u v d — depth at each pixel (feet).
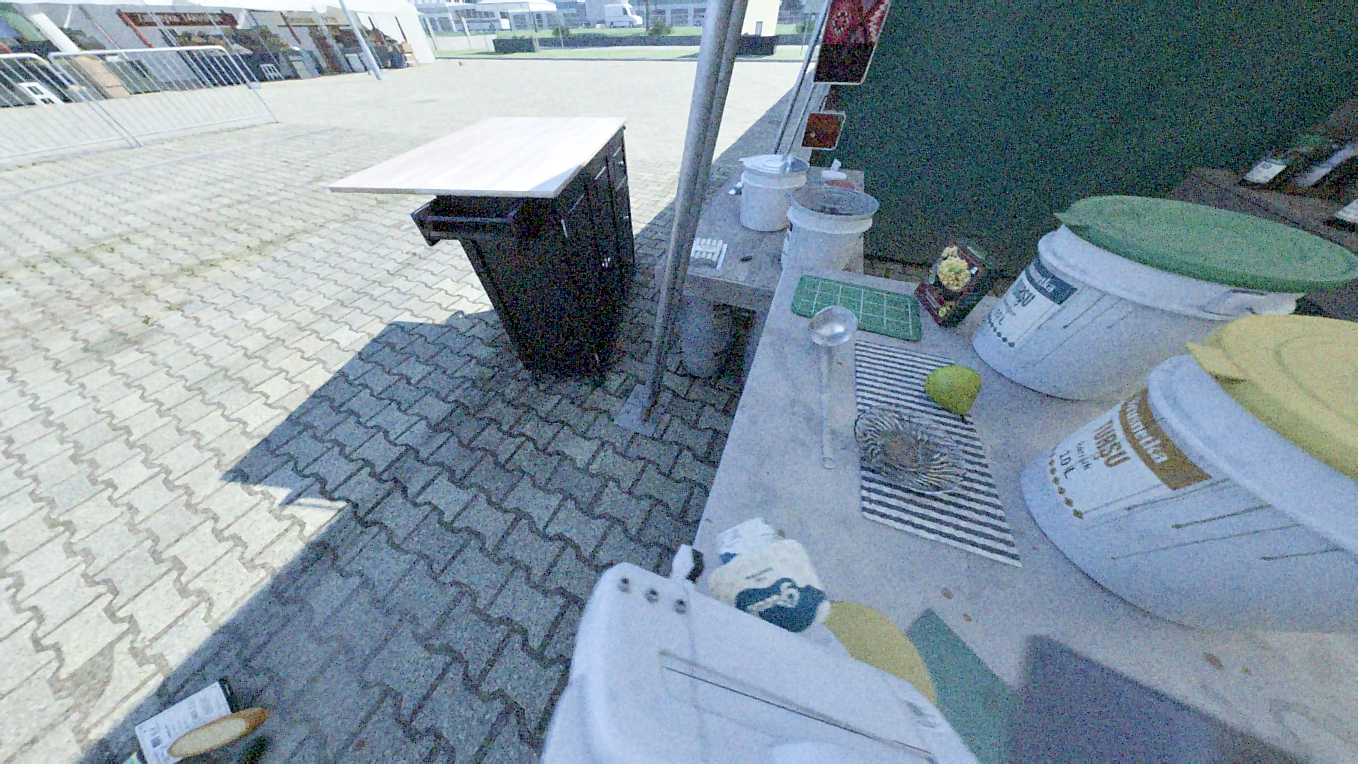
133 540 3.839
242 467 4.464
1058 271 1.537
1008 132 5.728
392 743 2.711
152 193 12.340
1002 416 1.674
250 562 3.665
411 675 2.994
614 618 0.419
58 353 6.148
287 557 3.691
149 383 5.576
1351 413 0.728
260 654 3.114
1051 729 0.203
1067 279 1.503
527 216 3.130
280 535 3.858
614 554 3.650
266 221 10.309
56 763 2.670
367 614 3.314
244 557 3.696
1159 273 1.262
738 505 1.388
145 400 5.328
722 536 0.741
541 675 2.980
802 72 6.044
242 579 3.548
